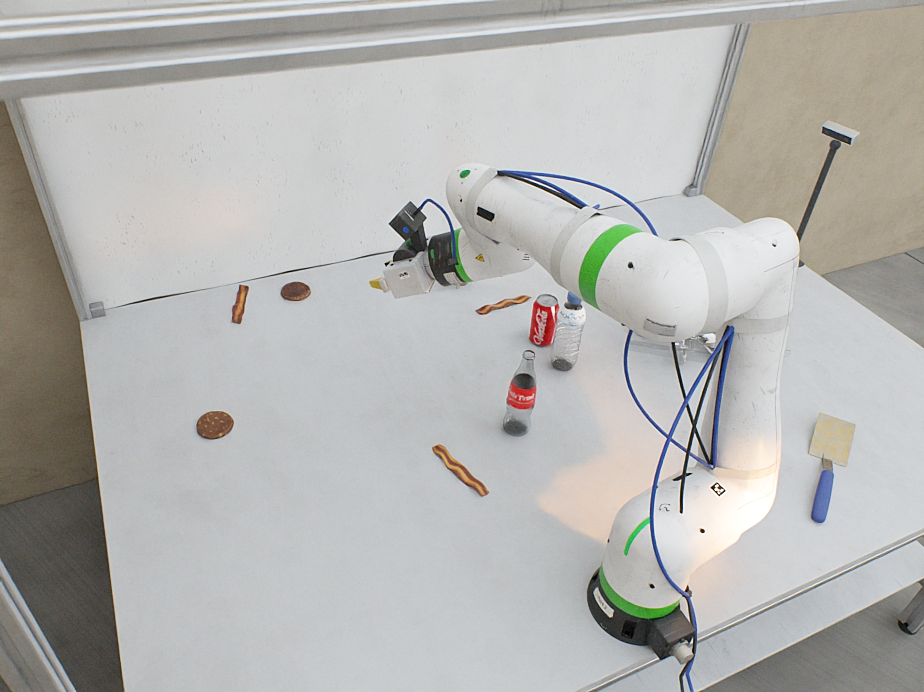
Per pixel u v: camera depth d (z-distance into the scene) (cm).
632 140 222.4
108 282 178.7
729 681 191.5
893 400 170.3
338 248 200.8
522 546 134.6
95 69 35.7
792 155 285.2
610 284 96.1
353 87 175.9
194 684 112.5
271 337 177.0
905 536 140.6
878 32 265.3
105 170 163.4
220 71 38.1
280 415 157.2
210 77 38.1
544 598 126.6
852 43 262.9
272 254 193.7
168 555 129.6
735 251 95.0
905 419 165.6
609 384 169.9
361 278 197.9
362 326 182.0
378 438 153.4
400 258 140.8
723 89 223.6
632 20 46.8
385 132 186.5
